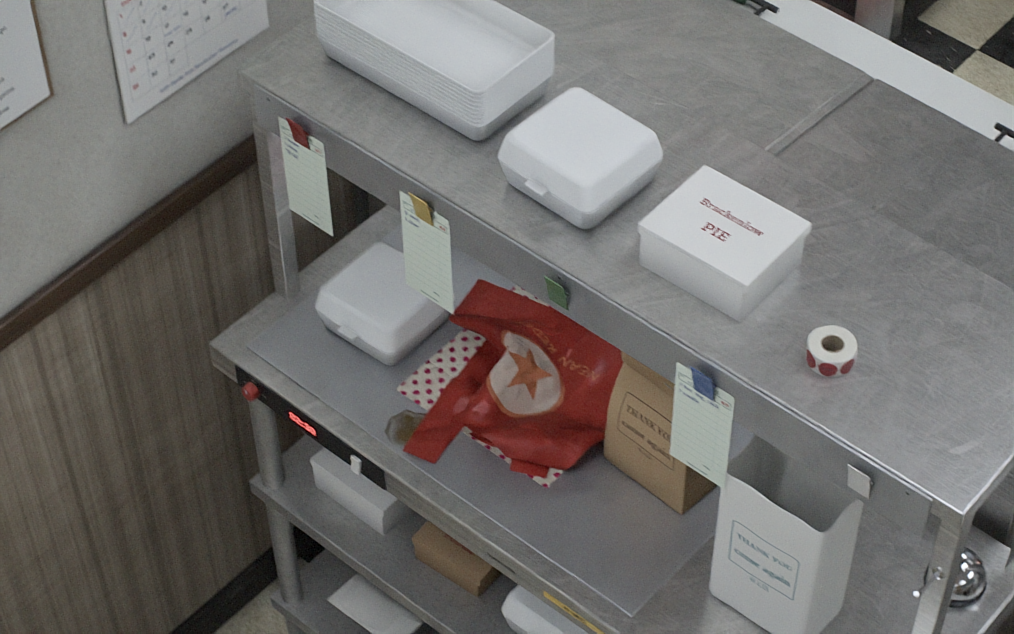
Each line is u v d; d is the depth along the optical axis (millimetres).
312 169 2663
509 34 2598
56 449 3012
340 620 3382
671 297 2363
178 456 3282
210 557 3515
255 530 3590
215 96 2903
